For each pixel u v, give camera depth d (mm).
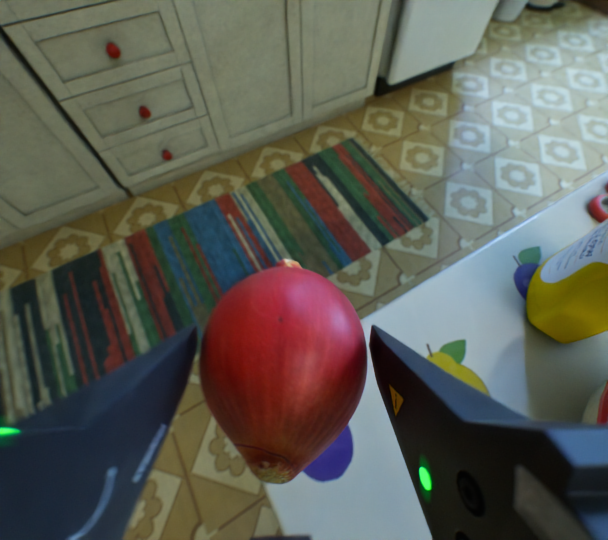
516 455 56
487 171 1386
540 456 51
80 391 75
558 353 257
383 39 1287
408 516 205
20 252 1170
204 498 816
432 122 1543
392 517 205
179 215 1254
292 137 1484
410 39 1328
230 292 124
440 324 268
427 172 1381
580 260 228
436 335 264
